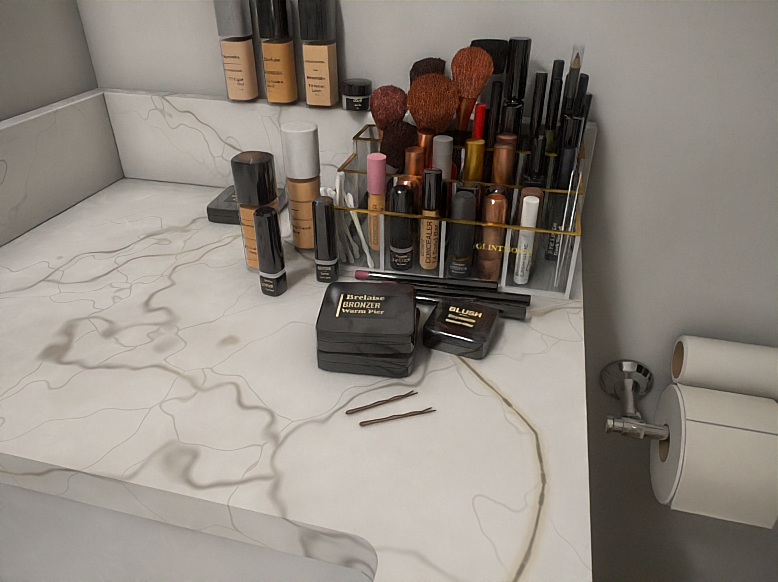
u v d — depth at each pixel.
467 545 0.291
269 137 0.635
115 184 0.695
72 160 0.630
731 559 0.815
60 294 0.488
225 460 0.337
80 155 0.640
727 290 0.617
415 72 0.559
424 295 0.471
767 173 0.549
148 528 0.350
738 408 0.589
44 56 0.604
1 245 0.559
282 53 0.577
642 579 0.883
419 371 0.404
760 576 0.818
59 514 0.367
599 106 0.556
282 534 0.312
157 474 0.328
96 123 0.657
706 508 0.583
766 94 0.517
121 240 0.572
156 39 0.634
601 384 0.711
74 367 0.408
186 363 0.411
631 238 0.615
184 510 0.325
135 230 0.590
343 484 0.323
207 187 0.687
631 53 0.526
